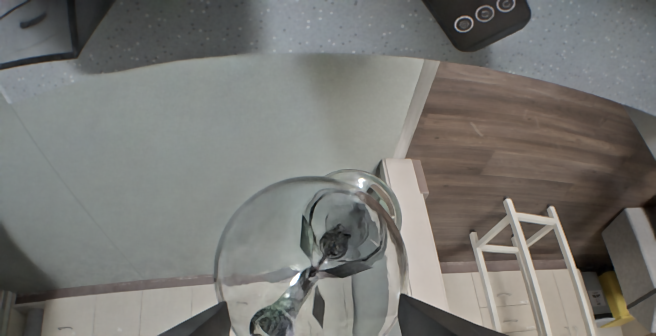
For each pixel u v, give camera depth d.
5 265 1.718
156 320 2.160
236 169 1.476
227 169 1.465
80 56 0.141
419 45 0.182
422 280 1.370
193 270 2.284
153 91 1.007
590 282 2.968
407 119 1.330
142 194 1.496
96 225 1.624
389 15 0.162
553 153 1.572
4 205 1.260
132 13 0.130
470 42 0.137
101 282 2.208
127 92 0.977
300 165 1.521
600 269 3.140
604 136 1.441
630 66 0.185
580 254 2.808
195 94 1.067
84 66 0.148
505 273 2.671
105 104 0.991
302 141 1.384
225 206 1.711
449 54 0.189
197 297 2.248
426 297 1.349
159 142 1.233
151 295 2.206
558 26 0.164
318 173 1.589
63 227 1.562
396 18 0.164
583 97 1.216
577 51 0.181
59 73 0.145
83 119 1.015
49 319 2.035
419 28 0.171
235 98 1.123
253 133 1.298
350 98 1.204
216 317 0.112
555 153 1.572
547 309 2.627
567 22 0.160
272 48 0.174
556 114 1.321
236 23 0.154
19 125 0.912
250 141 1.336
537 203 2.008
